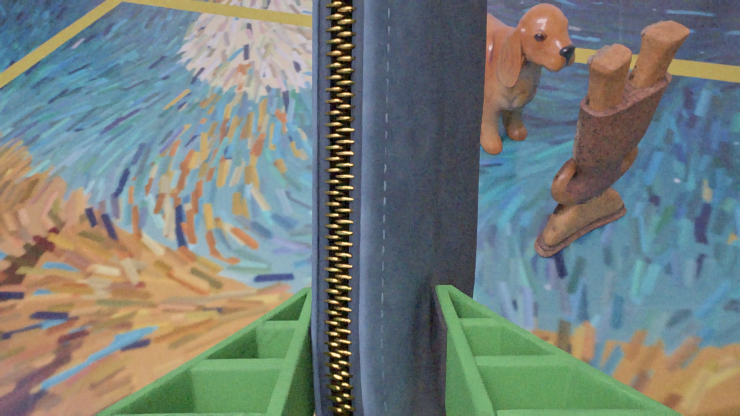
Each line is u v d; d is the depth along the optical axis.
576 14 0.612
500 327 0.094
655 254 0.381
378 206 0.087
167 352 0.366
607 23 0.593
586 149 0.316
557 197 0.350
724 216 0.398
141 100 0.582
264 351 0.096
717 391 0.313
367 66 0.082
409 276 0.098
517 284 0.375
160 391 0.076
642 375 0.323
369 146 0.084
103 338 0.379
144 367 0.360
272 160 0.492
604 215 0.396
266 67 0.603
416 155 0.097
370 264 0.087
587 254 0.387
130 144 0.530
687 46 0.548
